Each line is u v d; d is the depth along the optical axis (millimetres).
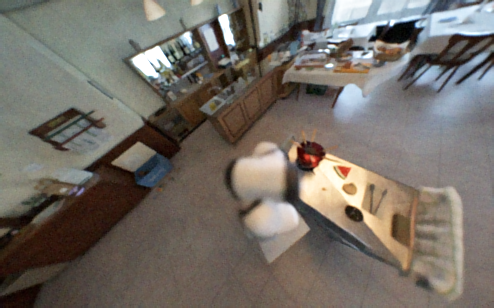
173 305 1141
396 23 2392
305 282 984
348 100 2147
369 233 539
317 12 3114
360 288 875
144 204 2100
